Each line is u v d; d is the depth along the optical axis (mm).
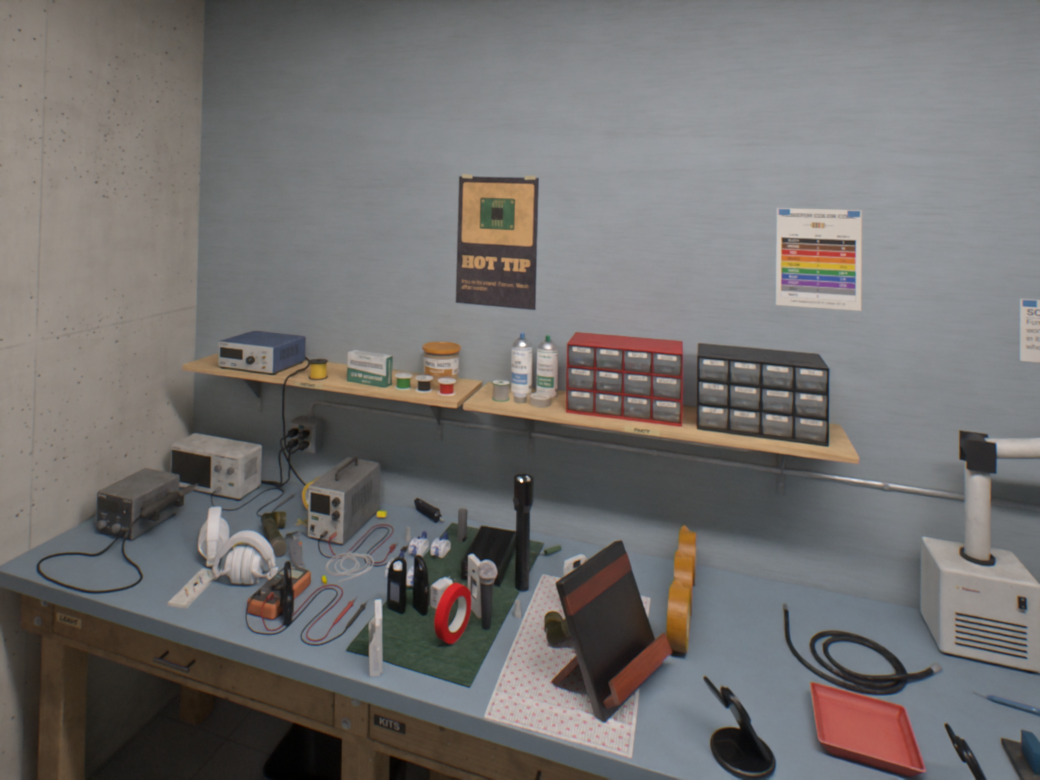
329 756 2033
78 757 1993
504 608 1789
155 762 2308
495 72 2299
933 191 1855
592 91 2184
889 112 1897
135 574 1916
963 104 1837
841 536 1907
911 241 1870
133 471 2413
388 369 2194
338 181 2497
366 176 2458
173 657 1761
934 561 1689
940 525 1828
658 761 1321
